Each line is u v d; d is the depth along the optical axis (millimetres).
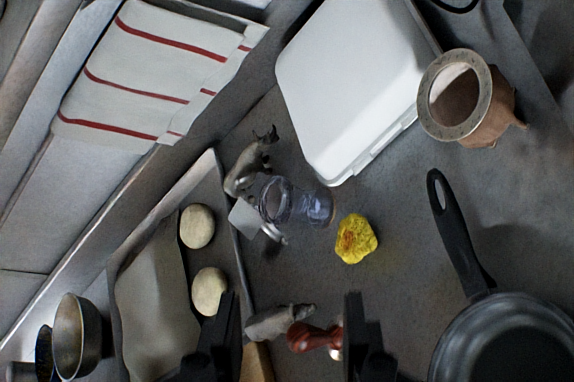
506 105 617
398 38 724
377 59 745
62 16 488
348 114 769
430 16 796
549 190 637
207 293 1013
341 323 815
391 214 801
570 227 613
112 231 1291
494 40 716
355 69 771
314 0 887
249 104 1054
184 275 1142
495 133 629
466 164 724
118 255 1338
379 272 802
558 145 636
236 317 250
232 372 234
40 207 1198
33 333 1647
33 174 1104
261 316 883
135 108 927
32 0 494
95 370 1399
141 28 796
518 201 664
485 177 702
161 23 797
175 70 887
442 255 732
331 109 794
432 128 642
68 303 1431
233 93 1019
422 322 738
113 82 861
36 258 1362
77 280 1440
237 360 251
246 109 1063
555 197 631
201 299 1020
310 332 764
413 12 759
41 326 1546
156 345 1127
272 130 970
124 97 899
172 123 1012
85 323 1310
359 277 826
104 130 951
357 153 795
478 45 733
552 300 616
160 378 1169
